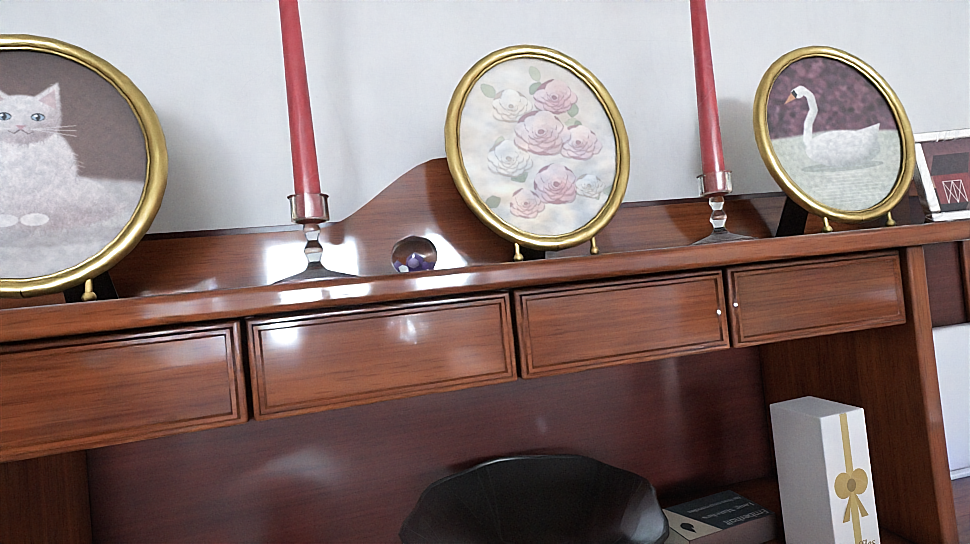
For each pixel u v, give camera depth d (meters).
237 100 0.563
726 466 0.637
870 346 0.505
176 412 0.322
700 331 0.415
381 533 0.534
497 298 0.373
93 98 0.401
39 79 0.392
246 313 0.314
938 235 0.449
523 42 0.646
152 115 0.406
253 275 0.505
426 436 0.549
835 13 0.766
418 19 0.614
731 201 0.642
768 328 0.430
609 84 0.673
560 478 0.522
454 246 0.555
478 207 0.437
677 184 0.693
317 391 0.342
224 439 0.501
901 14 0.796
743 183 0.718
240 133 0.562
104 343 0.312
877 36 0.783
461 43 0.626
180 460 0.492
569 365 0.384
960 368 0.638
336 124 0.587
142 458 0.484
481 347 0.370
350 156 0.590
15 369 0.303
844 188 0.541
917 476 0.474
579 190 0.463
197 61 0.554
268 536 0.508
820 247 0.419
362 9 0.599
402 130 0.605
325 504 0.522
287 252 0.513
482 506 0.497
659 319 0.406
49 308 0.290
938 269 0.729
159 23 0.547
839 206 0.535
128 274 0.480
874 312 0.457
